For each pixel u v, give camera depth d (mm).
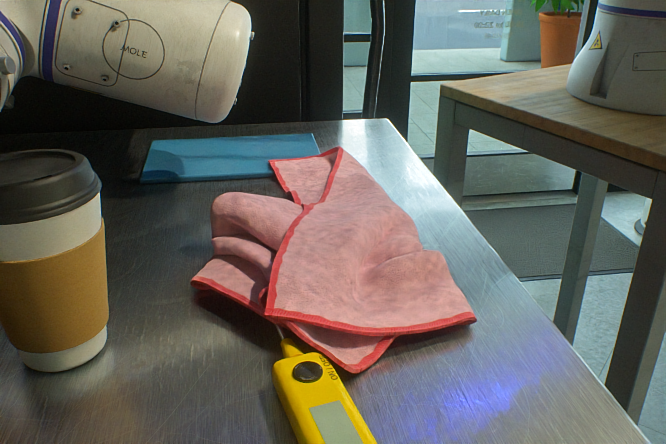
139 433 281
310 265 355
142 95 469
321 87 767
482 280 402
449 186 904
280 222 401
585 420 289
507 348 338
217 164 576
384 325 335
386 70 2393
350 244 375
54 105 725
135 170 578
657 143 632
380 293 366
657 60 711
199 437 279
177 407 296
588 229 1136
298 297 332
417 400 301
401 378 316
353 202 467
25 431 282
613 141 644
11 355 331
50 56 436
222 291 363
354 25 5105
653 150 612
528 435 281
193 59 453
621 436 280
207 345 340
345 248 371
